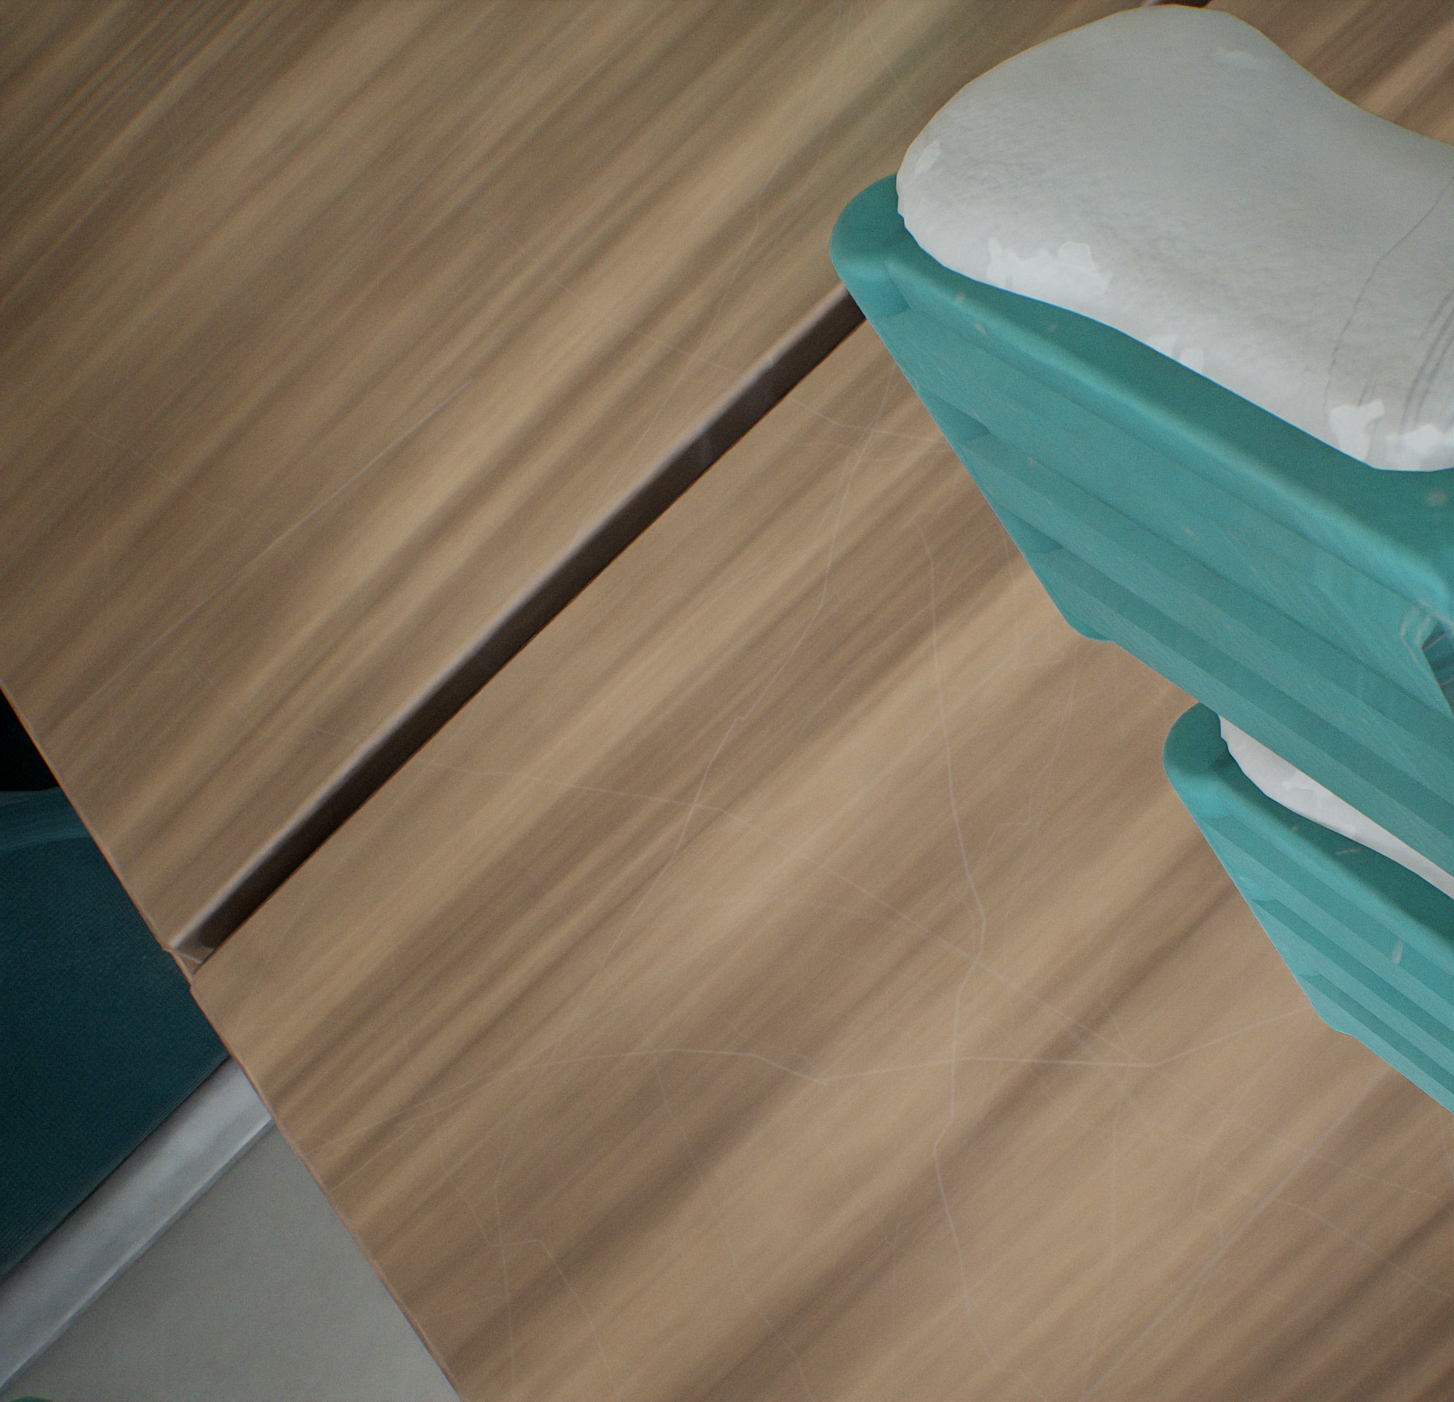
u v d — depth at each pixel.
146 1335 0.918
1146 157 0.069
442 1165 0.319
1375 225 0.065
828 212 0.338
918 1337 0.292
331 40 0.379
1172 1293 0.283
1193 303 0.066
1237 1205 0.283
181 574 0.360
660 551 0.332
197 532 0.361
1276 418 0.063
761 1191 0.303
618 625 0.332
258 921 0.339
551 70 0.362
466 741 0.335
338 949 0.333
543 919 0.324
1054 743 0.306
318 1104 0.328
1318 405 0.062
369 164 0.369
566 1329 0.307
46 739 0.361
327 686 0.346
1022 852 0.303
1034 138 0.071
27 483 0.377
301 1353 0.893
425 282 0.359
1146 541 0.073
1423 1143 0.277
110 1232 0.926
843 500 0.325
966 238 0.071
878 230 0.074
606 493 0.338
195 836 0.347
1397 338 0.061
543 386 0.346
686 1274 0.304
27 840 0.778
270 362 0.365
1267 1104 0.285
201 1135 0.922
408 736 0.344
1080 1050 0.294
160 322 0.376
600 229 0.350
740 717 0.321
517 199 0.357
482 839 0.330
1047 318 0.069
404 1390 0.874
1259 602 0.070
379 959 0.331
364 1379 0.881
